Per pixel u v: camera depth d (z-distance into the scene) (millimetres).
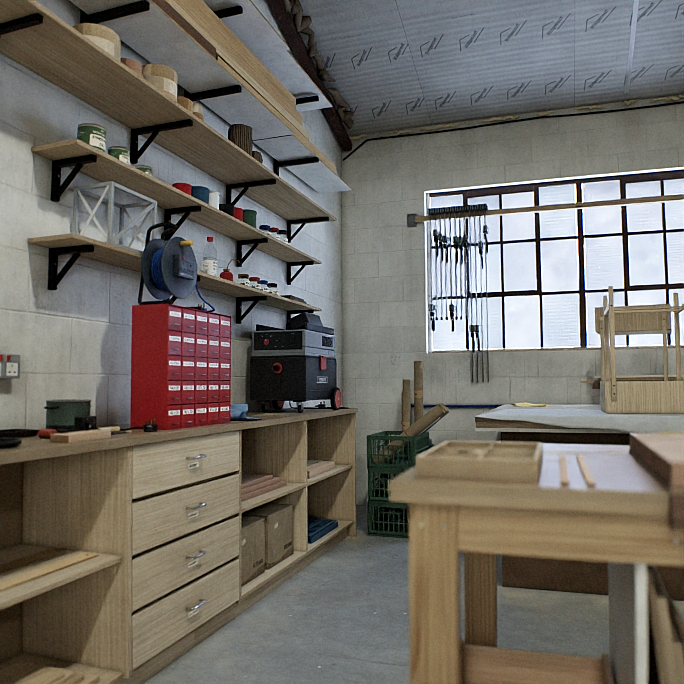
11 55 2202
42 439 1990
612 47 4517
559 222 5222
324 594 3176
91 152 2342
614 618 1484
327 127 5447
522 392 5149
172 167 3207
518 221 5333
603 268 5088
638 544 1024
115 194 2780
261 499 3119
